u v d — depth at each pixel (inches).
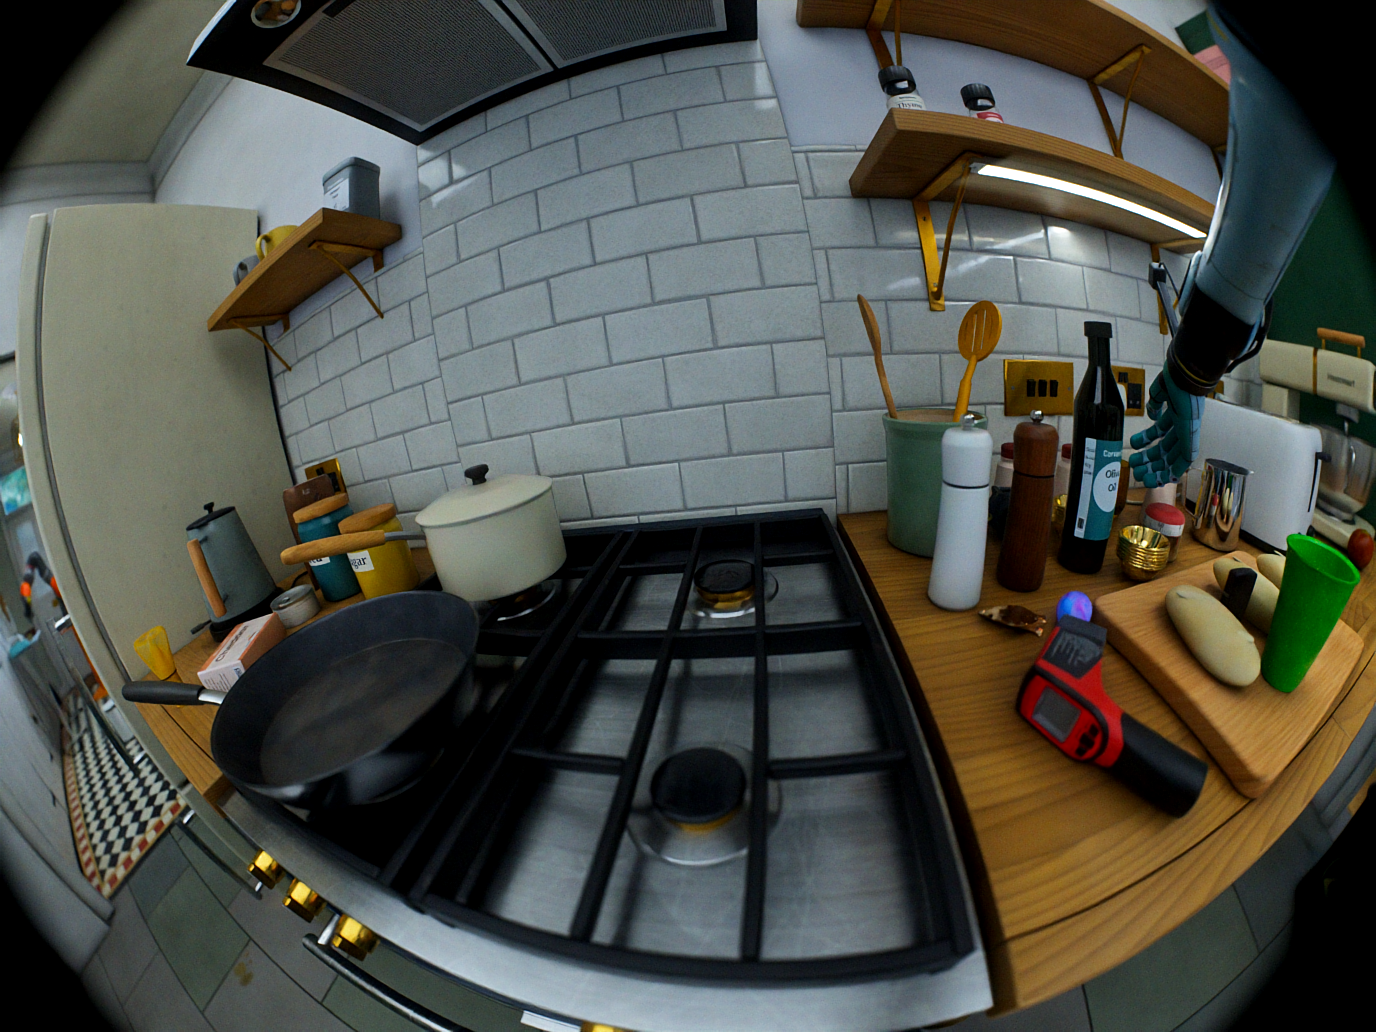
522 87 16.43
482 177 19.83
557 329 23.01
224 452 23.23
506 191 20.09
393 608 15.37
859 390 21.56
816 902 6.24
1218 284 3.60
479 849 7.72
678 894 6.99
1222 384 13.60
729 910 6.46
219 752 6.53
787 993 4.45
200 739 9.68
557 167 19.25
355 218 17.62
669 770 9.57
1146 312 14.80
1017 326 18.17
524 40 11.97
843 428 22.47
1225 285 3.34
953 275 18.08
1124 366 16.70
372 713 10.96
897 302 19.40
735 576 18.72
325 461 29.31
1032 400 19.27
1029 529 12.67
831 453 23.09
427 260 22.28
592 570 19.94
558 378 24.13
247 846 17.26
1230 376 13.14
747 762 10.22
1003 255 16.86
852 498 23.78
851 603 14.80
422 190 20.39
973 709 9.34
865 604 13.74
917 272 18.51
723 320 21.48
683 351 22.50
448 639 14.77
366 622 14.97
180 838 24.42
